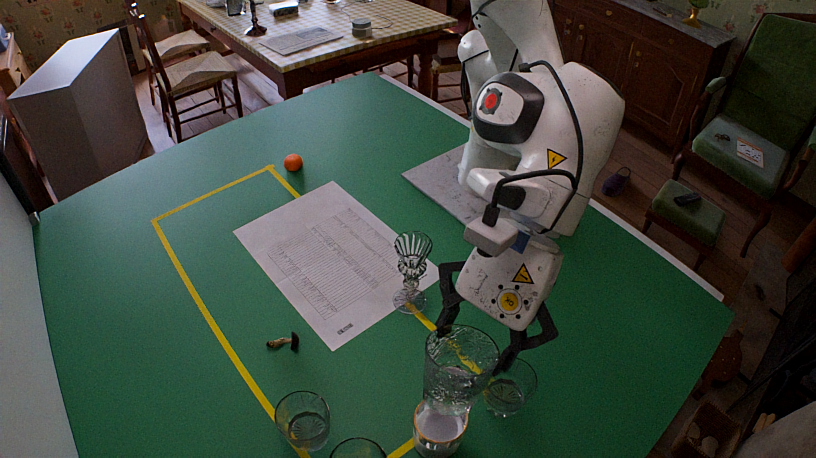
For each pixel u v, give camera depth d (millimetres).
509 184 457
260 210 1140
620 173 2446
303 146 1341
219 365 825
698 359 829
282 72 1657
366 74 1691
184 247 1043
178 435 713
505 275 506
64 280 948
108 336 849
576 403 780
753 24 2088
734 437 1226
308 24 1981
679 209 1905
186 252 1031
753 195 1840
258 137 1378
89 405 729
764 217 1819
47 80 1721
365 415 769
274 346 853
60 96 1672
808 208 2219
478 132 541
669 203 1933
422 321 915
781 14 1883
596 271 1012
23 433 525
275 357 846
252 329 889
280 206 1151
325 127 1417
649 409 758
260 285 970
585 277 999
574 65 451
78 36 3157
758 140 2053
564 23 2780
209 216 1121
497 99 505
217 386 793
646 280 991
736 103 2139
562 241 1080
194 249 1039
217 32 2290
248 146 1343
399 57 2112
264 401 778
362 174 1248
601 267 1021
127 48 3433
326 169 1262
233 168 1265
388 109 1500
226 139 1372
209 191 1192
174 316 900
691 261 1997
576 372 827
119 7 3260
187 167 1270
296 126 1422
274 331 888
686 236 1891
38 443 548
